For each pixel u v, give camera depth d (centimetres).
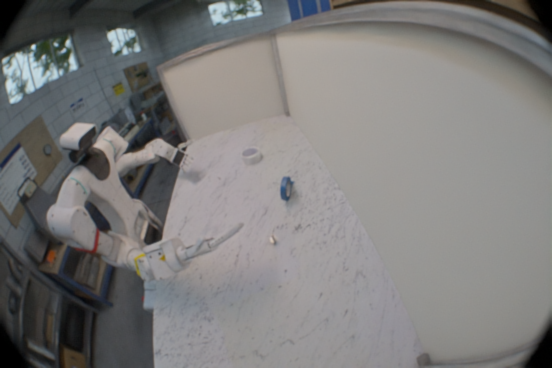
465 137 16.1
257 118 132.3
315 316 41.6
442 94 17.7
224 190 84.6
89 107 178.2
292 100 109.5
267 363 33.6
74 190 34.1
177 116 114.4
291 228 64.1
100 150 48.2
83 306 92.2
